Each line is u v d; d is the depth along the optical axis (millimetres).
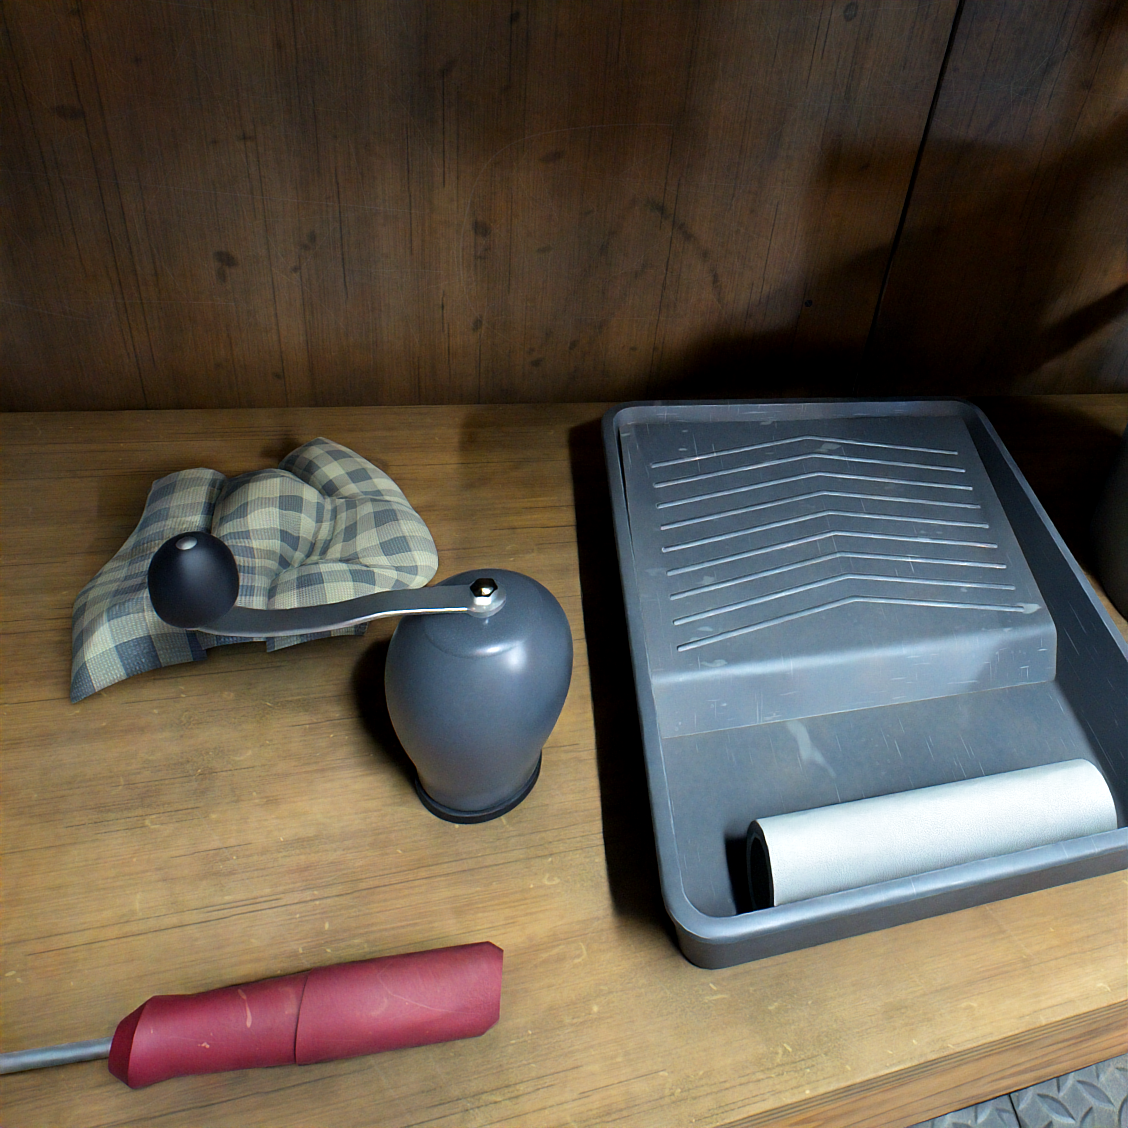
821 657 546
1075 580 595
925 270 782
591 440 693
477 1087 374
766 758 514
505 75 593
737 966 430
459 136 605
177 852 417
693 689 517
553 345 714
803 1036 413
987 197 760
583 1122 373
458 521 604
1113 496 679
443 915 420
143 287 598
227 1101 354
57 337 599
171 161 562
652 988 415
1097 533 702
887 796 470
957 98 701
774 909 392
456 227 639
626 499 648
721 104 647
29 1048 354
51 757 437
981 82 699
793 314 766
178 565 365
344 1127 356
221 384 651
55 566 516
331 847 433
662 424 643
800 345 787
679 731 512
